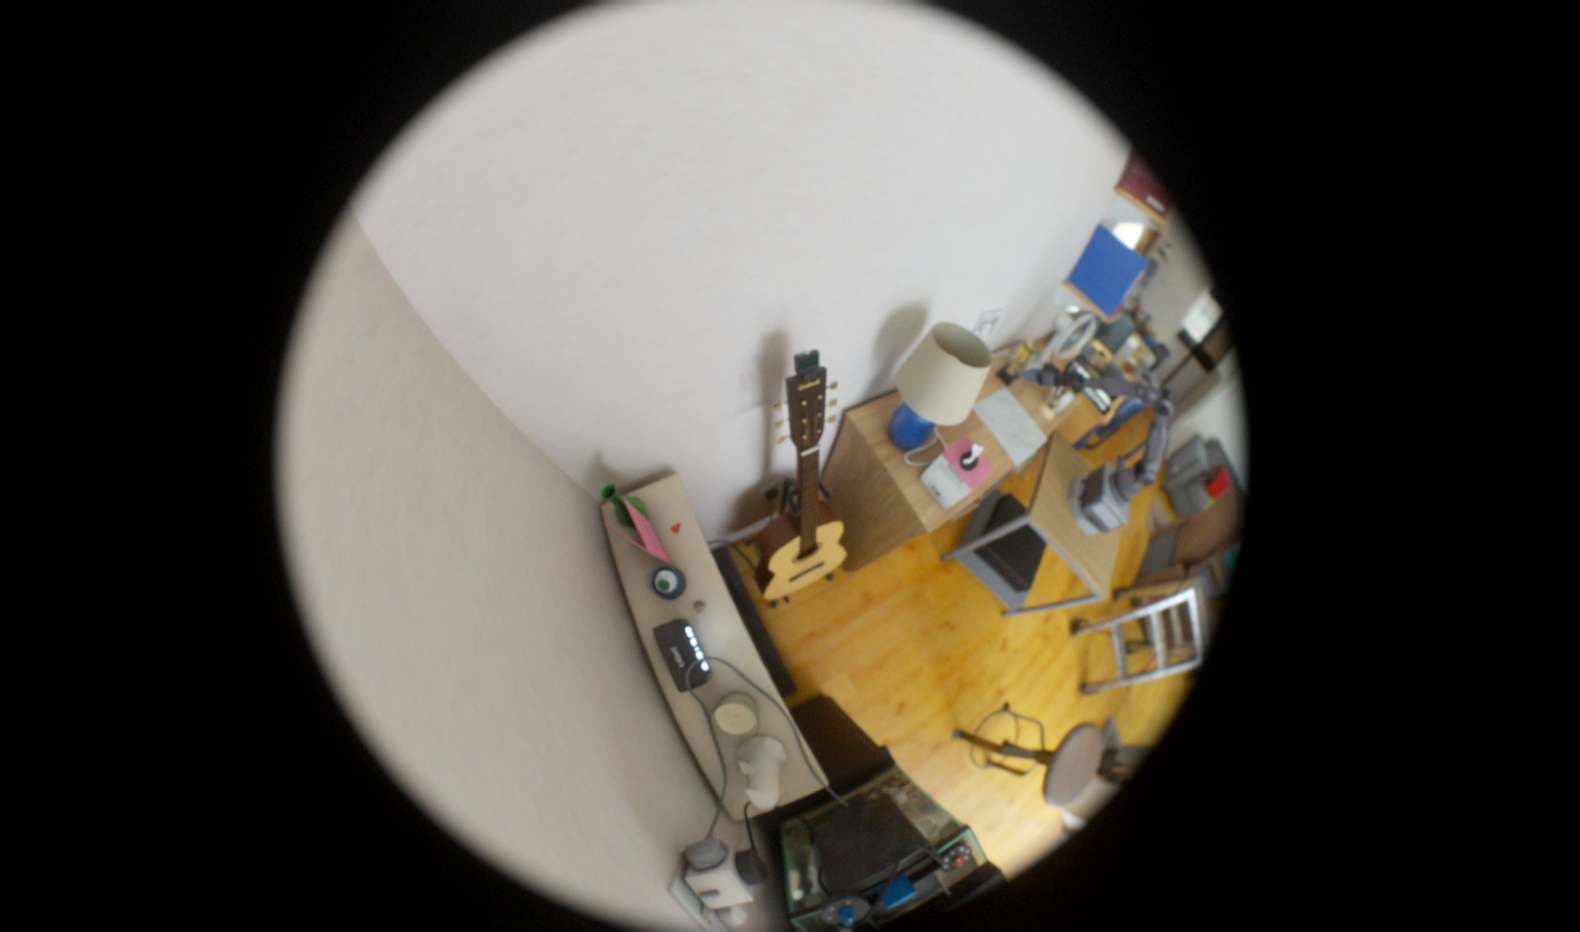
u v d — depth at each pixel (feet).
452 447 0.774
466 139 0.328
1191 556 2.198
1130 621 3.350
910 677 3.673
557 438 1.549
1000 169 1.064
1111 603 3.683
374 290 0.395
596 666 1.124
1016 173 1.095
